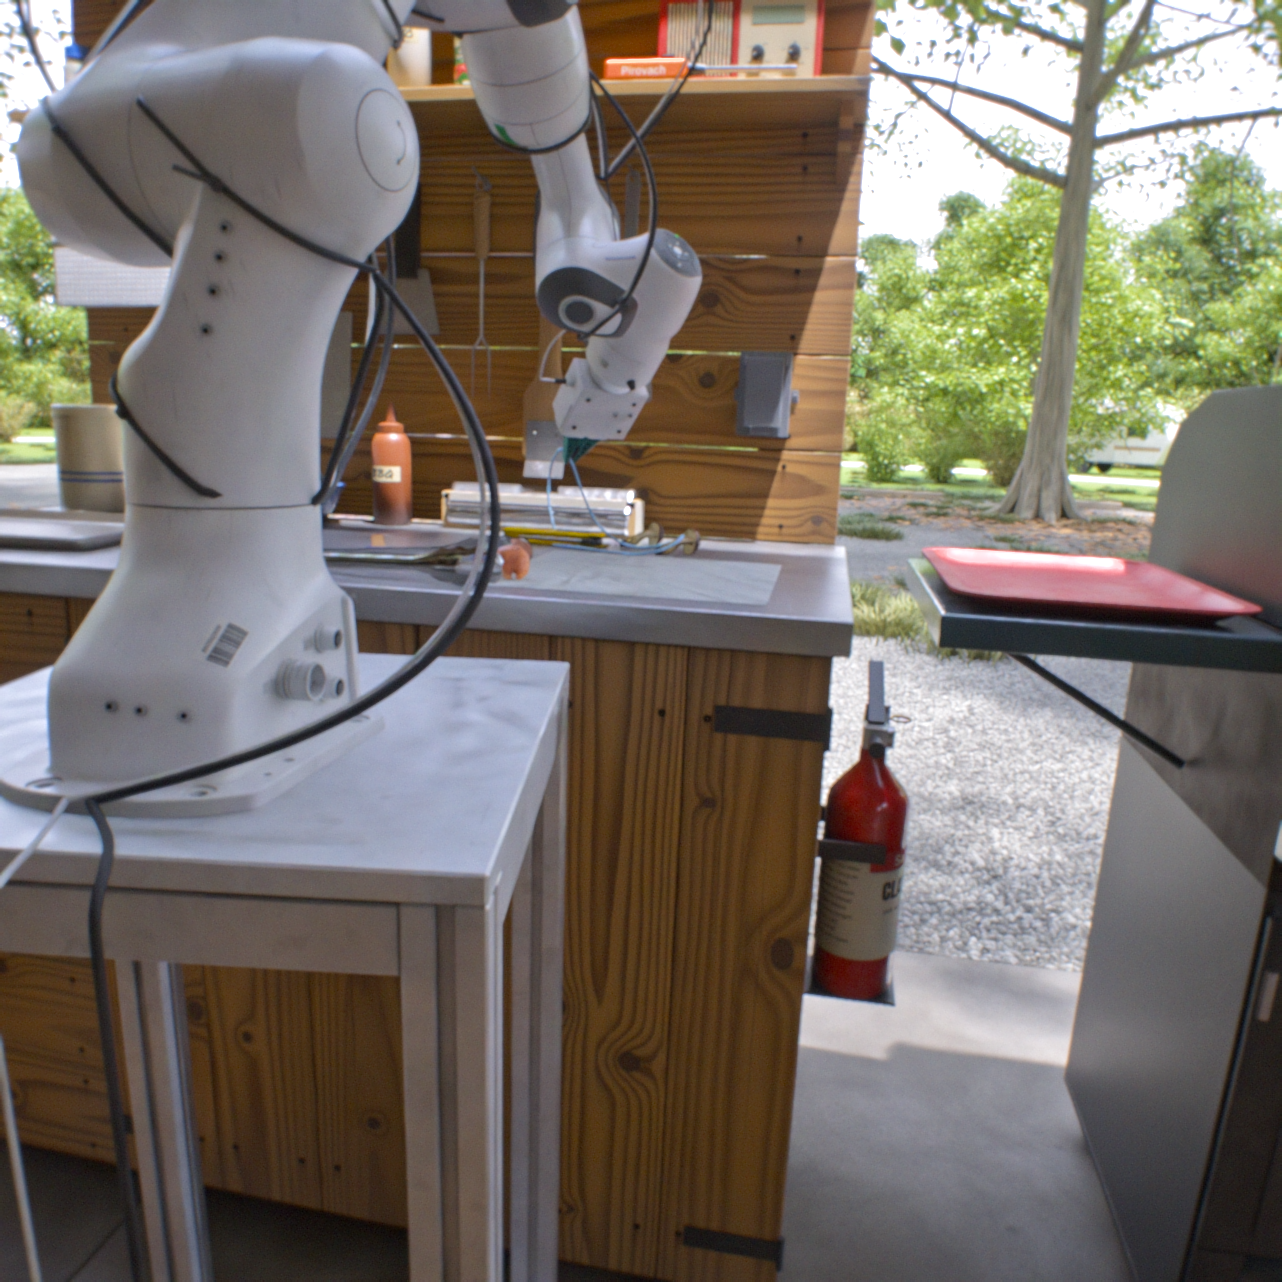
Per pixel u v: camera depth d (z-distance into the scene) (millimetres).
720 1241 1067
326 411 1547
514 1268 887
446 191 1472
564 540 1331
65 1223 1248
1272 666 889
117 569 539
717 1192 1056
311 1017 1115
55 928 430
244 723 498
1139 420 22856
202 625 501
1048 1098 1585
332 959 431
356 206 486
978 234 23507
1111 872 1370
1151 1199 1104
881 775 1224
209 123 465
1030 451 13442
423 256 1500
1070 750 3432
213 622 504
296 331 526
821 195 1373
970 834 2669
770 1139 1029
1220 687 1050
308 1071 1128
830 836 1247
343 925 427
